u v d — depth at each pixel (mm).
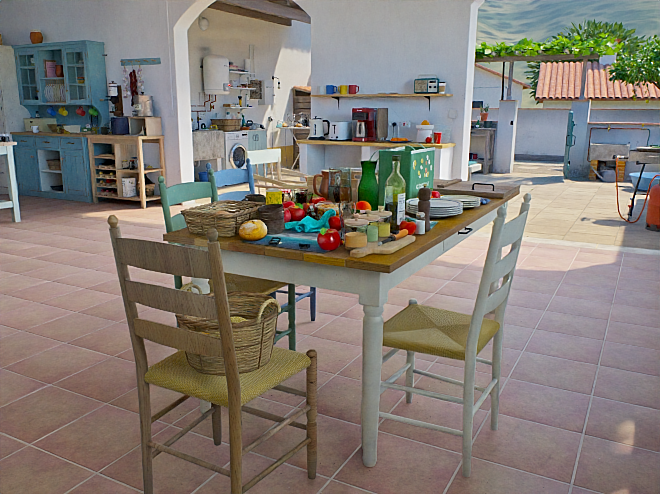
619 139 10539
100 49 7611
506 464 2084
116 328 3350
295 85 11997
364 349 1965
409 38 5741
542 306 3758
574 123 10809
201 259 1474
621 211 7291
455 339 2040
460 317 2248
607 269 4637
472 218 2589
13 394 2575
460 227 2434
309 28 12216
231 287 2618
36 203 7683
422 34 5673
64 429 2297
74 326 3377
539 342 3177
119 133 7359
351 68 6092
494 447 2189
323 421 2365
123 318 3510
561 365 2893
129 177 7531
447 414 2424
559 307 3741
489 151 11670
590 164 10493
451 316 2256
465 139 5760
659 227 6075
